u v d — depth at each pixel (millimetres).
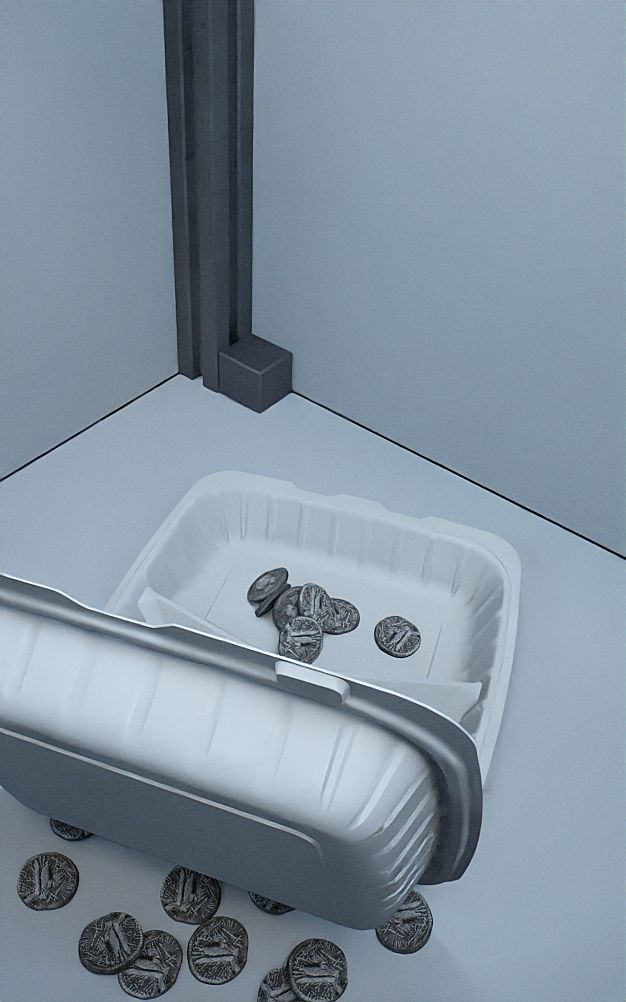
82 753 273
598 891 424
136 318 680
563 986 392
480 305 581
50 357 629
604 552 593
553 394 574
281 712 257
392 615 541
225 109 610
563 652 530
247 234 675
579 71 483
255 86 623
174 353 728
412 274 604
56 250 599
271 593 536
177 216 663
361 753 251
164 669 265
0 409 612
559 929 410
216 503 575
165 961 394
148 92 610
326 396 702
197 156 626
